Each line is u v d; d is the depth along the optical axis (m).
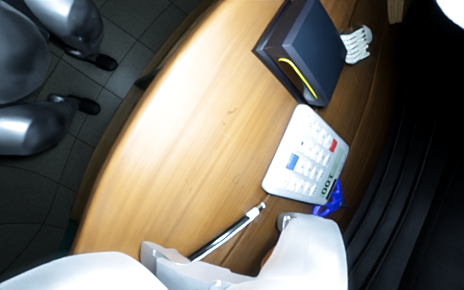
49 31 0.214
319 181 0.223
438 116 0.468
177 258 0.092
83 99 0.728
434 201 0.393
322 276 0.051
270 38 0.133
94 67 0.743
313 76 0.137
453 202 0.374
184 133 0.132
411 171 0.474
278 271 0.059
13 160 0.601
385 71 0.383
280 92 0.174
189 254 0.161
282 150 0.183
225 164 0.159
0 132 0.183
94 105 0.773
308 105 0.203
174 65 0.118
